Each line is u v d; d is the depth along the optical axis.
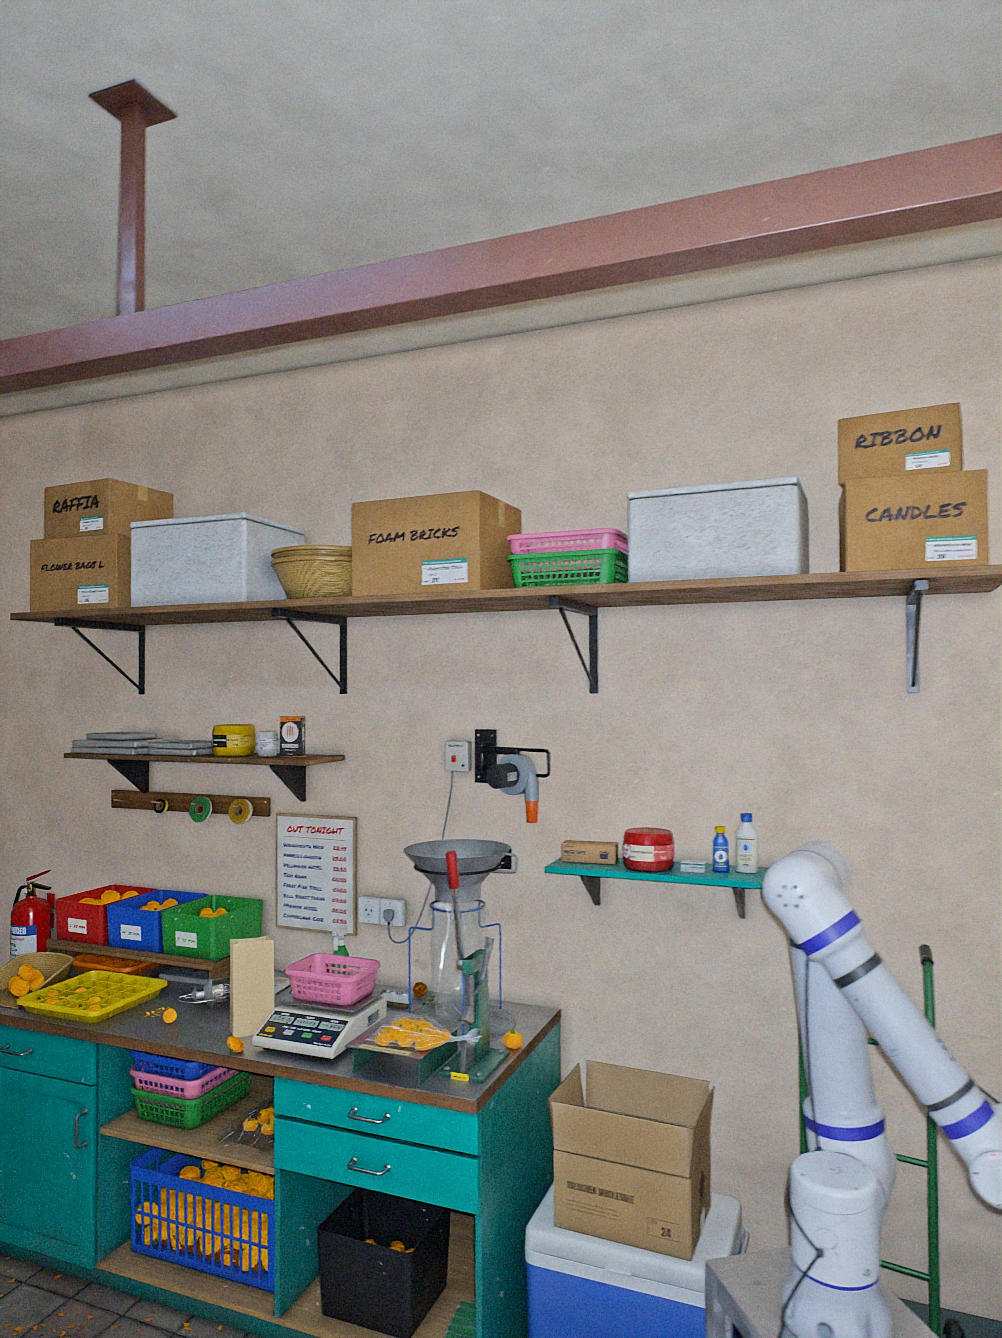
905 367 2.556
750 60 1.701
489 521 2.680
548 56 1.688
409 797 3.119
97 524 3.182
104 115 1.855
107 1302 2.712
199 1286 2.621
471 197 2.171
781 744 2.660
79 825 3.683
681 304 2.783
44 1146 2.807
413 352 3.150
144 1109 2.777
